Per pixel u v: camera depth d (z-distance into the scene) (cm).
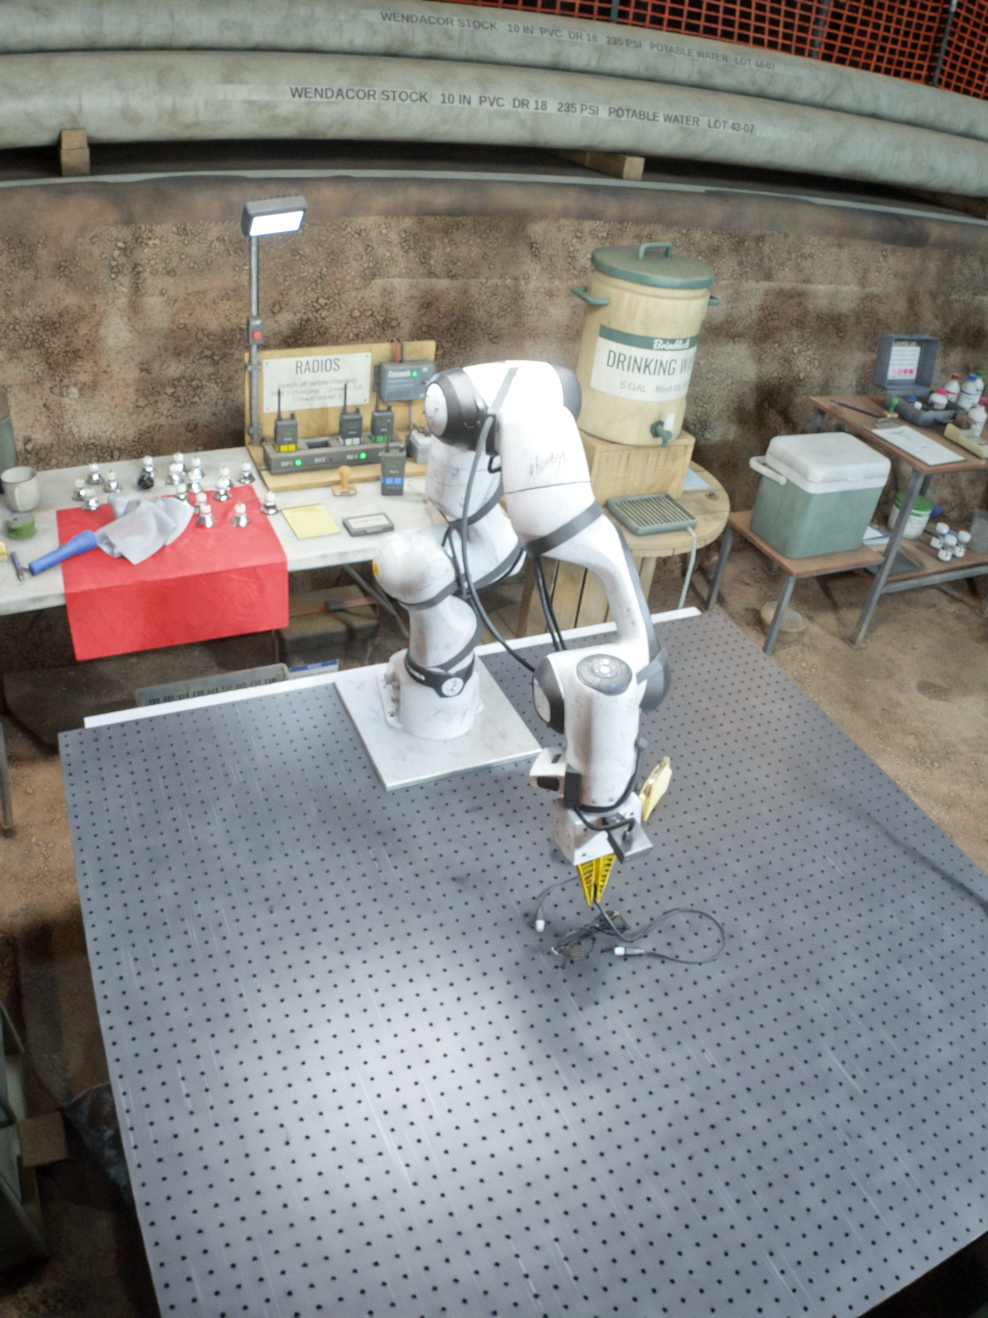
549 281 331.1
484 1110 112.2
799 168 383.2
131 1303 145.9
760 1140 111.0
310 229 287.1
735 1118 113.5
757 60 391.1
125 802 147.7
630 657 120.4
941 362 427.2
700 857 150.5
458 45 338.9
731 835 155.6
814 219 360.0
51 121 260.9
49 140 268.2
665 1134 111.2
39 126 260.8
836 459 292.9
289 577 317.7
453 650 156.1
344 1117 109.5
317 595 285.3
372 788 156.4
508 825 152.8
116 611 200.9
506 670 186.3
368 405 261.4
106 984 120.5
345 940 131.3
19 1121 156.5
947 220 404.9
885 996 130.3
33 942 205.3
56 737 260.9
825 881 148.2
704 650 198.4
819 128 370.0
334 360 249.2
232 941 128.9
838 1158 109.3
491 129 320.0
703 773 167.1
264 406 248.8
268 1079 112.5
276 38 312.6
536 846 149.5
